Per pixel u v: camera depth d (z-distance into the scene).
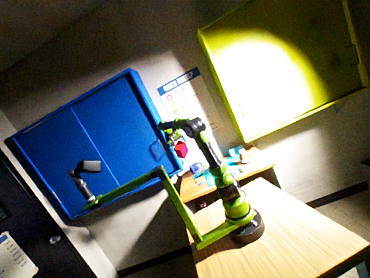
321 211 1.645
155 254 1.963
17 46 1.350
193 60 1.434
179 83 1.482
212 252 0.718
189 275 1.678
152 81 1.493
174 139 1.010
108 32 1.415
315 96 1.293
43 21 1.248
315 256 0.533
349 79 1.252
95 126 1.443
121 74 1.301
